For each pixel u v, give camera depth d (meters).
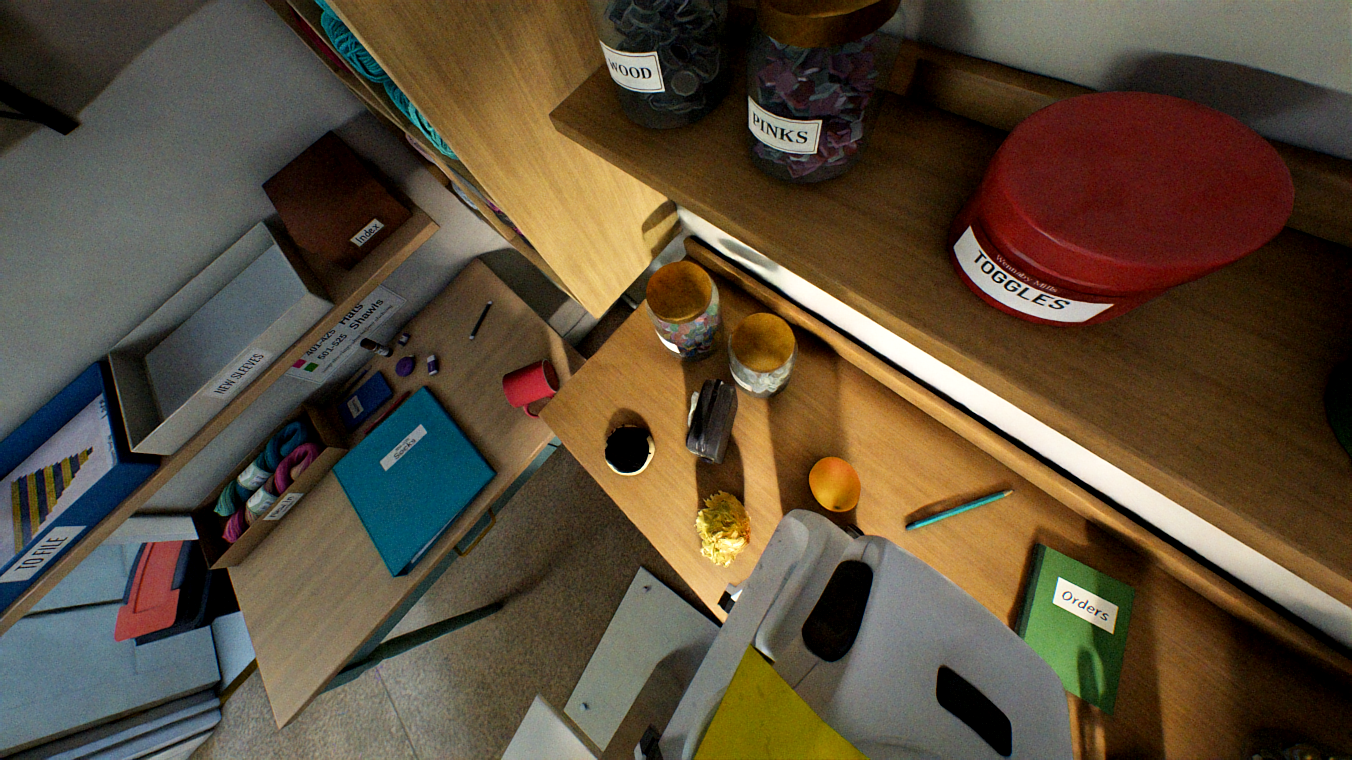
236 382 0.675
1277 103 0.188
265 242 0.809
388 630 0.970
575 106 0.368
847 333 0.643
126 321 0.741
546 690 1.375
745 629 0.196
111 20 0.558
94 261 0.671
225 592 1.361
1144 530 0.470
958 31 0.252
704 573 0.590
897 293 0.237
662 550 0.614
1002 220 0.188
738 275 0.716
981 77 0.248
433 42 0.336
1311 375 0.182
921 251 0.244
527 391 0.905
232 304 0.771
